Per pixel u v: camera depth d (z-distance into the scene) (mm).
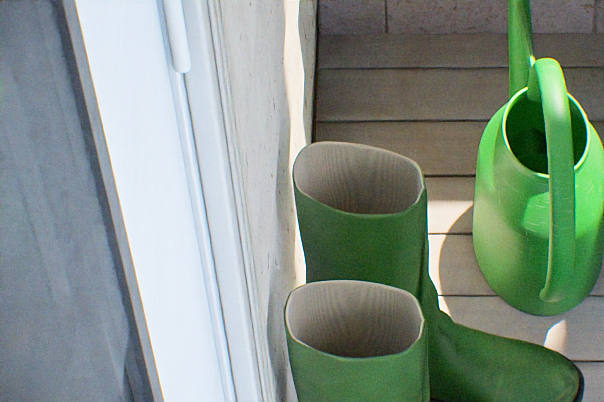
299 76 1998
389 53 2291
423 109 2229
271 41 1669
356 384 1602
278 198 1724
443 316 1890
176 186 1009
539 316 2029
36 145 670
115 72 812
